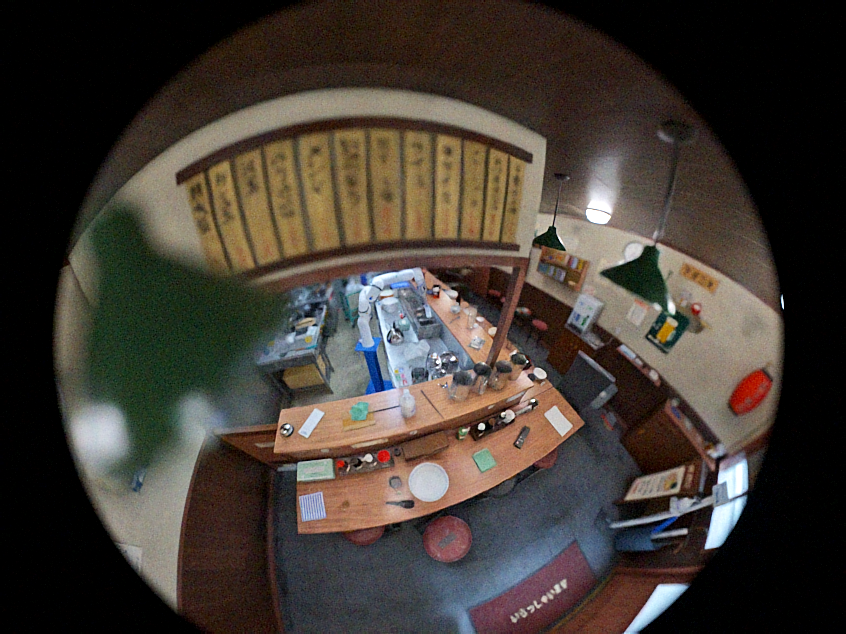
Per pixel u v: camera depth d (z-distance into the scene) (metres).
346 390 2.252
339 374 2.475
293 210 0.331
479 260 0.606
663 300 0.189
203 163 0.133
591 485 1.068
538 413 1.094
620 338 1.526
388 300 2.321
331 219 0.383
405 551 0.883
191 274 0.059
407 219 0.445
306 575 0.583
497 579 0.621
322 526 0.563
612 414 1.636
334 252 0.437
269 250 0.368
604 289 1.634
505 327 0.894
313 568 0.652
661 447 0.762
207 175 0.167
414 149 0.317
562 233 1.995
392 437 0.874
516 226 0.536
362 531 0.715
